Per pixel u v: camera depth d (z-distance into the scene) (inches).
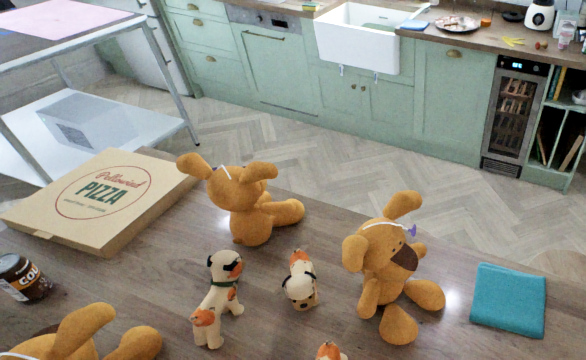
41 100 107.58
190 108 124.59
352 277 36.94
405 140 111.03
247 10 99.47
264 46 105.42
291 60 105.17
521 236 89.79
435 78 92.94
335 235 40.76
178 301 34.23
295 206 38.09
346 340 32.27
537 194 101.02
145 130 99.16
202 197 44.08
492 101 89.24
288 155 108.57
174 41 115.30
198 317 29.23
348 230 41.36
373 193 98.45
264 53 107.00
